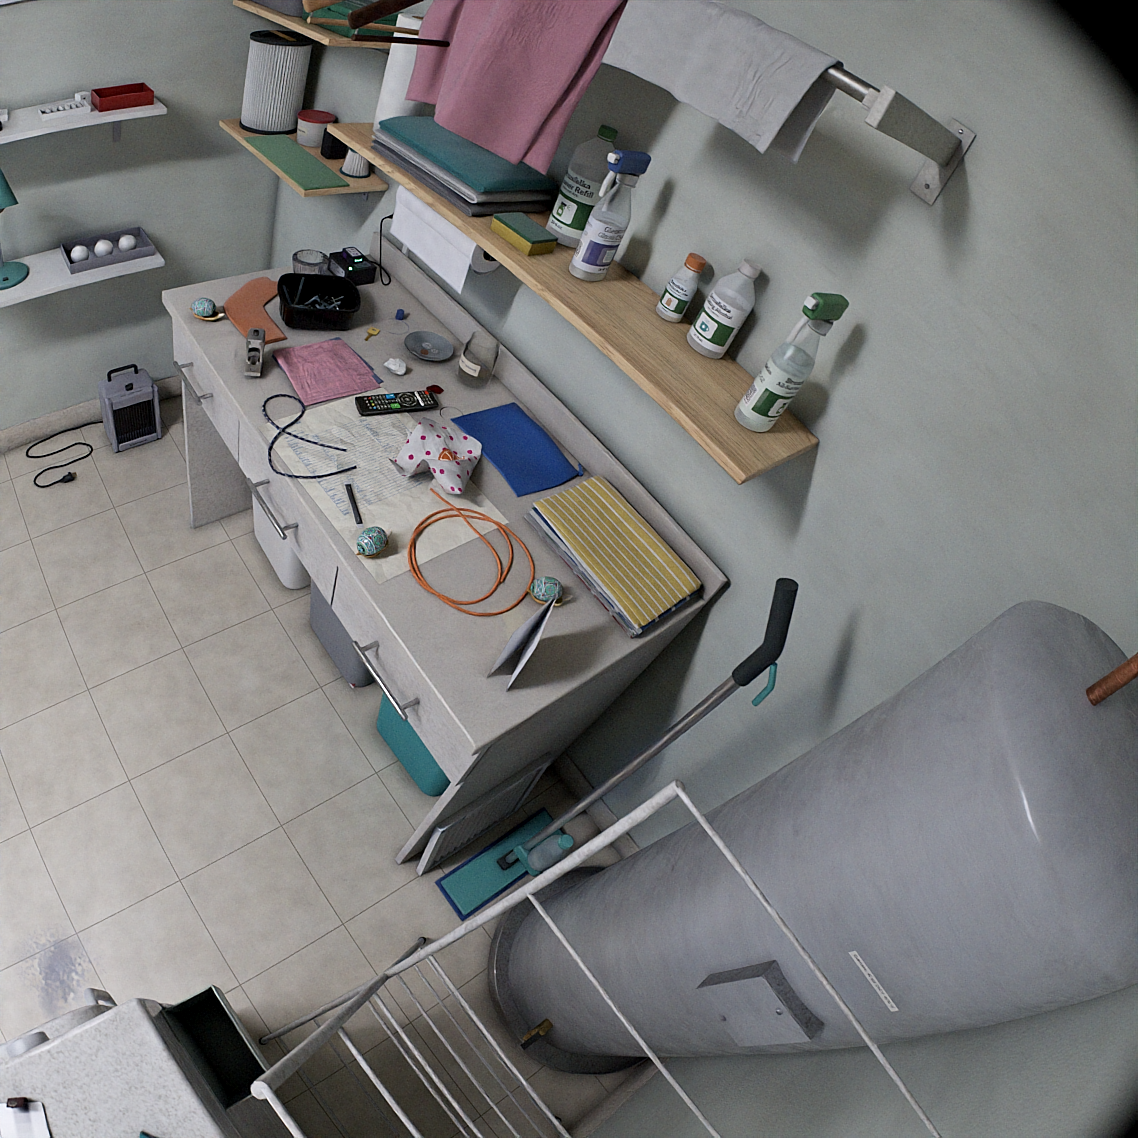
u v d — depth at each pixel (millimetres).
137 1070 579
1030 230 599
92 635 1854
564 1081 1501
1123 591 662
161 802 1655
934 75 589
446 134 1178
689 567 1287
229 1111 687
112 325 2050
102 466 2197
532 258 1076
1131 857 418
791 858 752
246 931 1536
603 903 1249
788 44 524
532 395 1449
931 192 683
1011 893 456
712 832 572
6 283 1532
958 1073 673
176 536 2121
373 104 1485
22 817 1516
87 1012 744
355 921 1623
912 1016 591
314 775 1814
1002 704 512
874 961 608
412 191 1163
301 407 1302
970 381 762
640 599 1198
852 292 852
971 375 757
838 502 1015
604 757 1808
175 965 1440
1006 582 818
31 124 1213
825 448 997
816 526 1065
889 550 968
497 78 818
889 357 849
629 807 1800
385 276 1661
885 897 595
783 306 953
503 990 1606
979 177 620
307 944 1559
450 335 1570
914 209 718
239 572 2110
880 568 993
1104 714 518
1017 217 605
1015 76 499
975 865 496
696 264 986
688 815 1612
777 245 913
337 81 1550
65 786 1598
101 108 1294
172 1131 552
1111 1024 480
